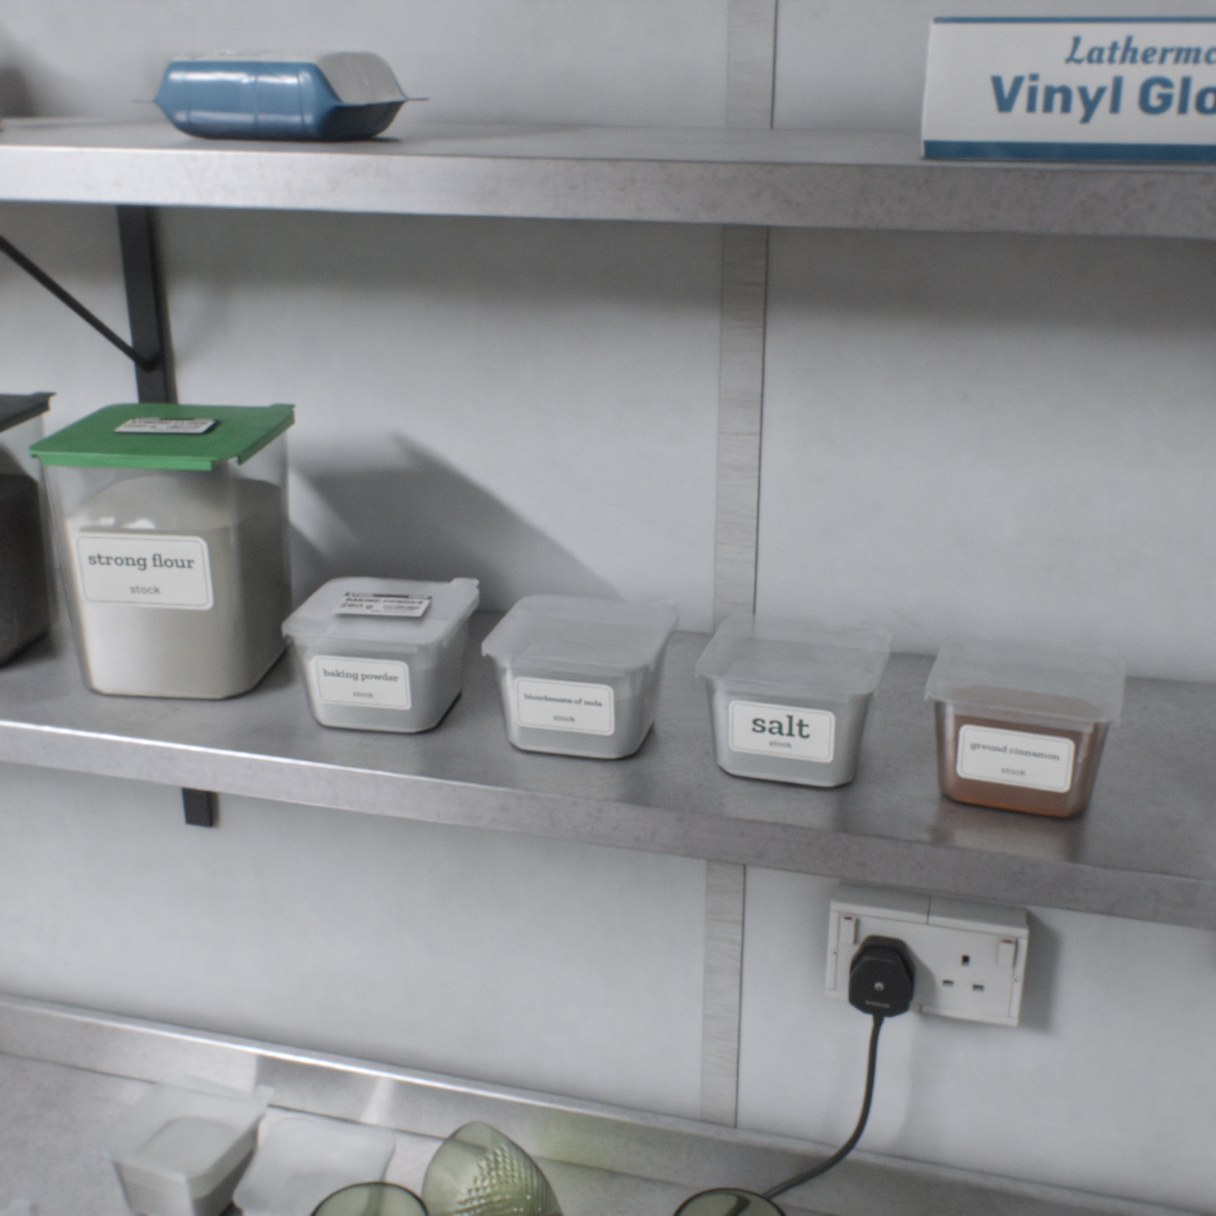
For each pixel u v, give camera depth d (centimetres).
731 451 108.3
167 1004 141.5
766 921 121.0
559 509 113.6
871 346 103.3
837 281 102.4
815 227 101.6
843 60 97.5
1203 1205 119.2
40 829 138.3
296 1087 137.2
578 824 89.4
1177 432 99.9
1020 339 100.5
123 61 110.8
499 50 103.2
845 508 107.7
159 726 97.9
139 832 135.3
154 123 105.1
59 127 100.5
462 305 110.2
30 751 98.7
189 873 135.4
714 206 75.0
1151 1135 118.3
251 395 117.3
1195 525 101.6
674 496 110.8
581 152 79.4
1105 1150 119.9
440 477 115.4
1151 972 113.6
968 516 105.5
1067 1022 116.9
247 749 94.7
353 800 93.1
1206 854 82.7
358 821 128.4
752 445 107.7
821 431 106.2
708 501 110.2
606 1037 129.2
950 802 88.3
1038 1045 118.3
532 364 110.3
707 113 100.9
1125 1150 119.4
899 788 89.9
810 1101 125.8
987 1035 119.2
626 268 106.0
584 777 91.2
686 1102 129.3
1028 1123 120.9
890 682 104.6
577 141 87.6
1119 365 99.4
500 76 103.8
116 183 83.2
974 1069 120.6
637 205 76.0
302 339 114.5
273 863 132.4
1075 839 84.2
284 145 84.2
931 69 73.4
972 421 103.2
